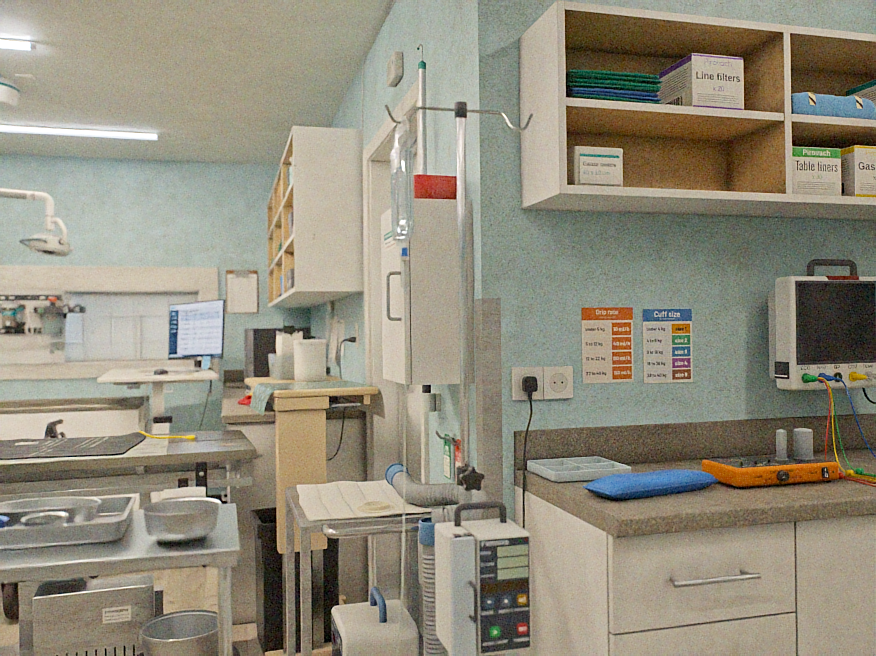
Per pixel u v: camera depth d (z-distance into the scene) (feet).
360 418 11.664
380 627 7.019
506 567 4.550
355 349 12.770
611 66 6.815
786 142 6.376
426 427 8.240
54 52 11.276
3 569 3.726
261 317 18.859
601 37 6.448
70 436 13.721
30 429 13.554
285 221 13.884
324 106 14.125
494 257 6.541
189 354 16.086
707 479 5.627
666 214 6.971
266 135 16.128
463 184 5.002
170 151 17.418
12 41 10.735
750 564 5.191
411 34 8.786
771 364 7.023
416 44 8.568
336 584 9.960
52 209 15.333
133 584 8.917
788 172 6.379
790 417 7.265
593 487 5.426
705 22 6.184
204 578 13.318
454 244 6.674
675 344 6.975
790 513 5.179
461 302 5.000
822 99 6.564
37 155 17.589
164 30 10.516
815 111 6.542
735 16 7.173
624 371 6.840
